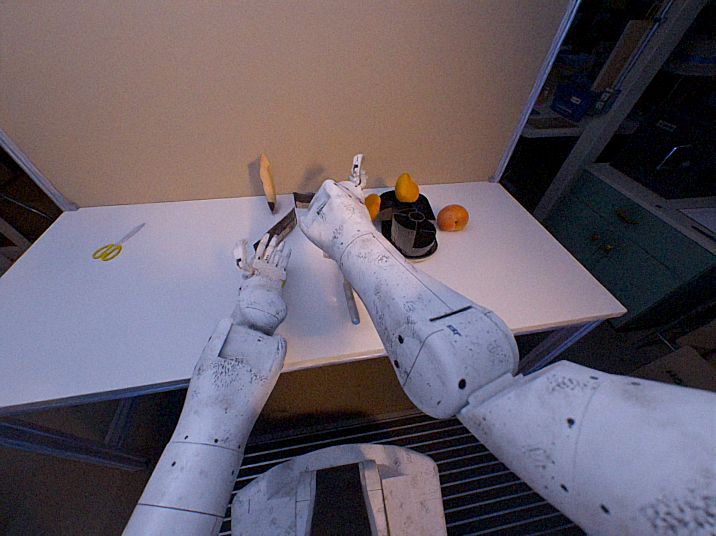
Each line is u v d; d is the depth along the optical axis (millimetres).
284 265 605
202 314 596
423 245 737
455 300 272
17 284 636
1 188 2218
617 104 1318
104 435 1068
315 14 617
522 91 822
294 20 618
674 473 113
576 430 146
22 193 1856
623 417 135
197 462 256
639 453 124
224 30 610
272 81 695
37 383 487
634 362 1350
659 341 1436
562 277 707
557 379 170
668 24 1107
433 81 759
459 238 802
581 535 915
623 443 129
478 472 1024
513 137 913
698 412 122
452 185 1012
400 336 259
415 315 248
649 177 1301
